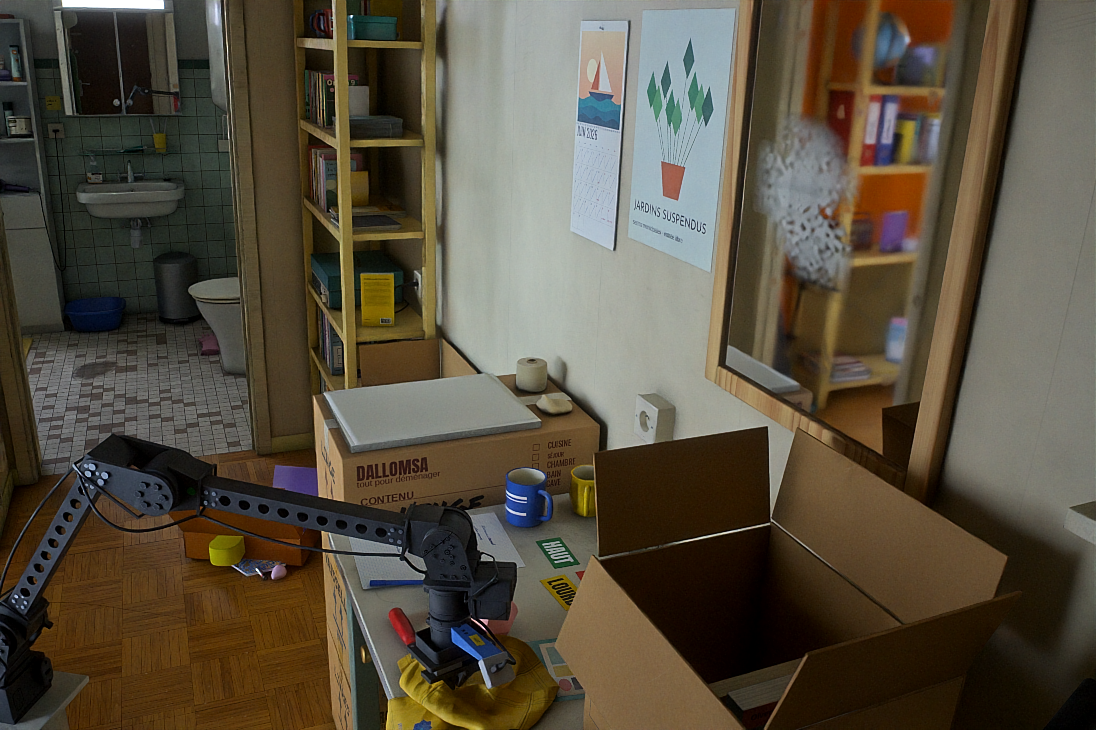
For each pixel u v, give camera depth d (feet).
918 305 3.579
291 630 8.763
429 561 3.906
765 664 4.241
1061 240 3.007
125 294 18.041
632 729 3.268
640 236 5.689
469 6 8.161
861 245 3.840
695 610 4.082
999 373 3.300
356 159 10.344
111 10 15.887
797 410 4.338
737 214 4.646
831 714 2.867
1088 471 2.998
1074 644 3.103
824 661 2.586
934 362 3.490
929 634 2.761
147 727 7.425
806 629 3.926
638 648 3.347
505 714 4.221
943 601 3.211
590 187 6.230
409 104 10.332
